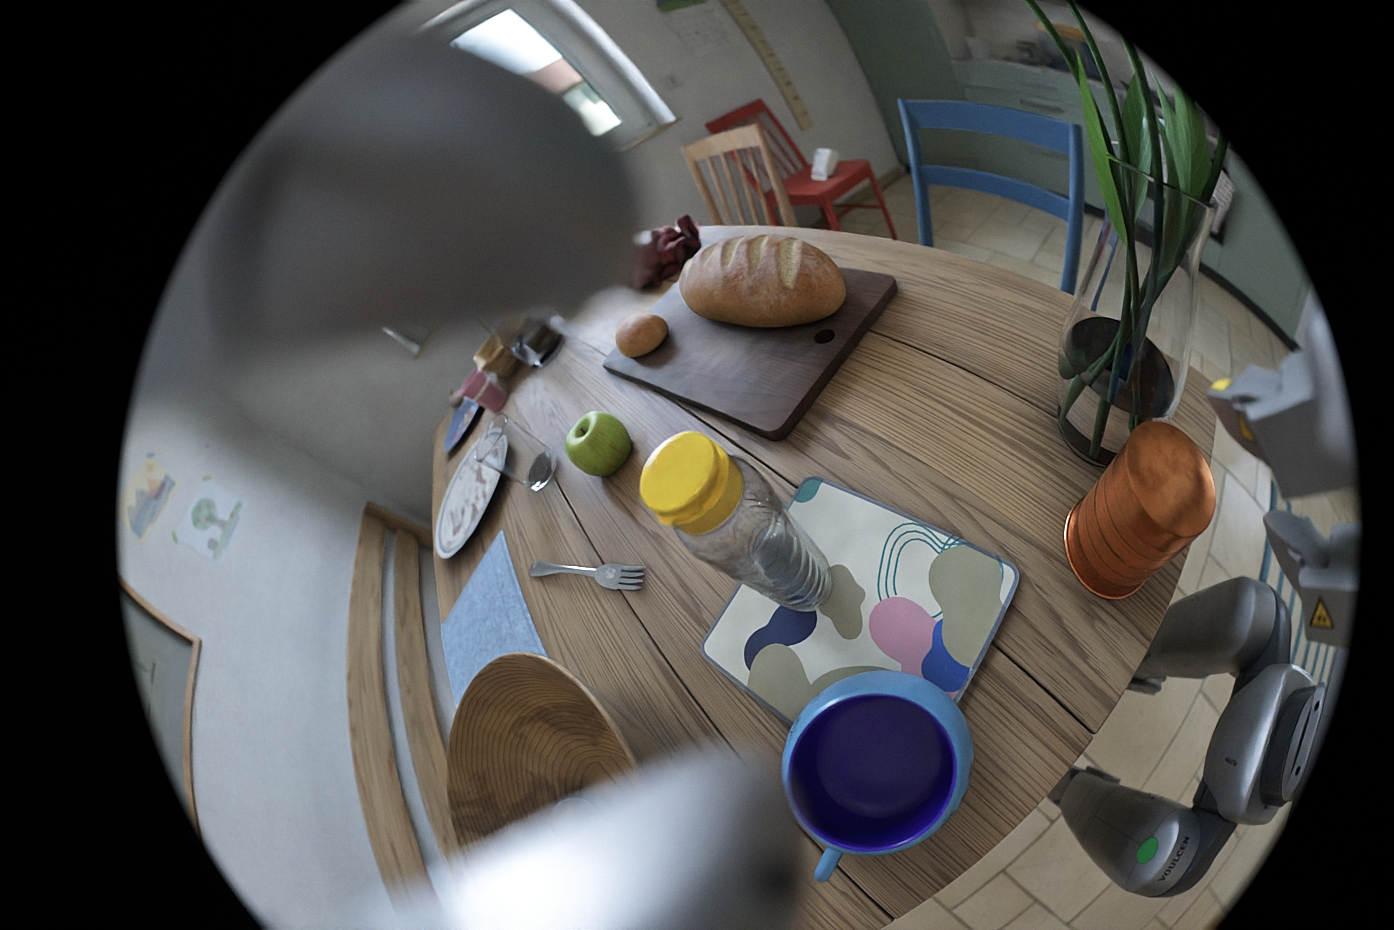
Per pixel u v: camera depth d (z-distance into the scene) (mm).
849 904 171
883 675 188
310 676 456
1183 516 96
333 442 905
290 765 261
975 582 224
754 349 382
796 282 316
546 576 427
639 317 446
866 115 1302
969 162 1276
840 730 222
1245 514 418
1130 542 128
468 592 510
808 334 357
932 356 304
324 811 268
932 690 173
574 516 442
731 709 270
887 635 239
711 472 155
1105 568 159
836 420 325
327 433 869
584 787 285
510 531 507
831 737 222
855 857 187
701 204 1323
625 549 380
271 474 601
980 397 269
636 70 716
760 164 1308
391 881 264
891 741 205
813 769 214
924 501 264
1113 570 153
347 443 956
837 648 251
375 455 1073
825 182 1125
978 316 295
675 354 445
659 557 356
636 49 627
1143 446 116
